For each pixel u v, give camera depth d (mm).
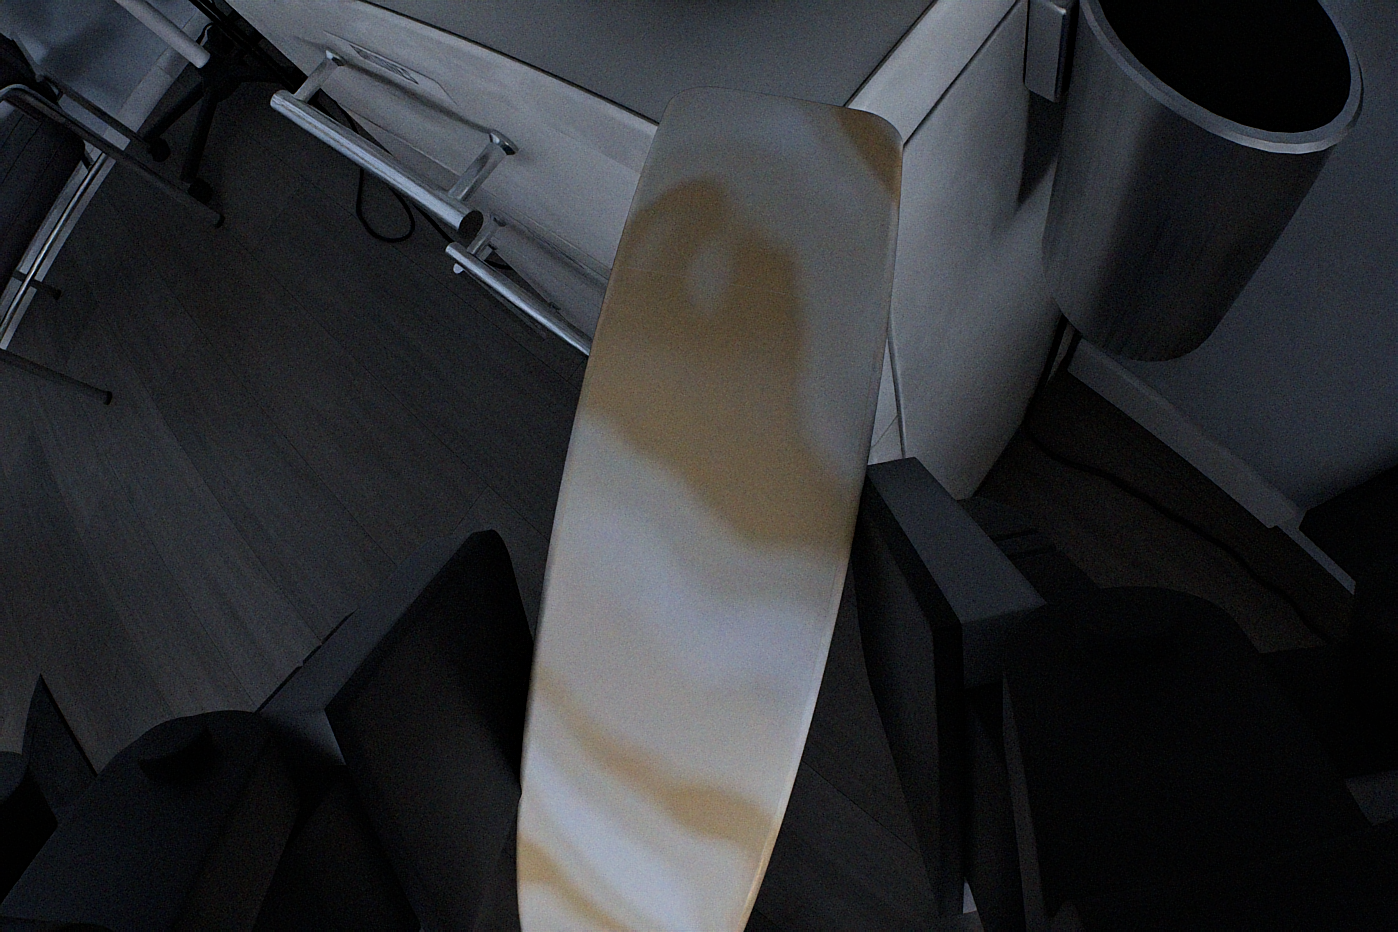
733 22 152
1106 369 838
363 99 397
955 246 240
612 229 294
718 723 66
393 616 58
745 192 71
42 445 1575
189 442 1369
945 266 244
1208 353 657
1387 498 511
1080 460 900
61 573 1444
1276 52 154
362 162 290
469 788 60
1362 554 612
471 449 1160
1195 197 156
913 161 174
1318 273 440
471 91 240
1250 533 806
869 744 905
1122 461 882
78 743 1324
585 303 584
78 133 1105
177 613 1288
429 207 272
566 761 69
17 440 1632
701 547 65
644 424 66
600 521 66
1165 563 838
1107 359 830
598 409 67
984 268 288
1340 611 739
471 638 67
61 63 1457
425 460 1181
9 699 1448
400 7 187
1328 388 527
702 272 68
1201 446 792
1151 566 843
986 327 357
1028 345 521
